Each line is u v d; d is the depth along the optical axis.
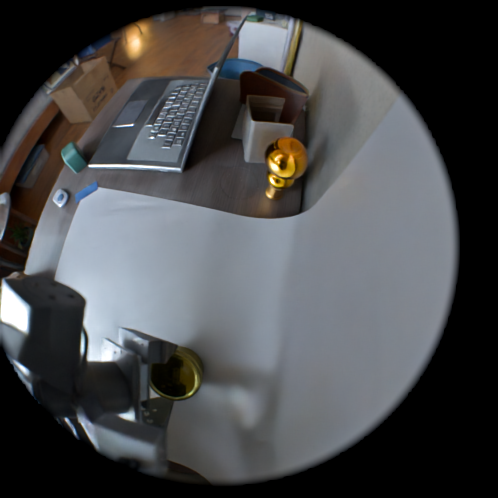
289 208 0.364
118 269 0.338
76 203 0.373
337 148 0.239
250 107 0.325
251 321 0.297
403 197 0.084
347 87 0.194
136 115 0.410
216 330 0.313
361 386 0.078
